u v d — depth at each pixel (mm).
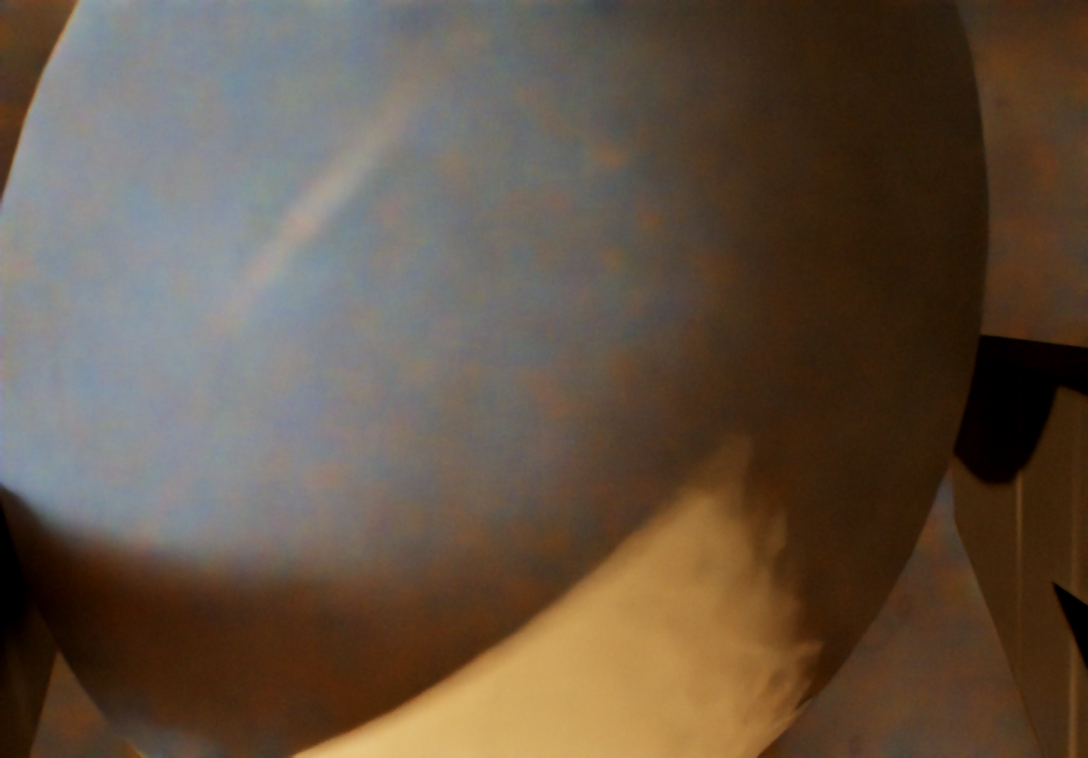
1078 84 193
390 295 97
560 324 97
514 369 98
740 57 98
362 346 98
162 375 101
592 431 99
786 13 99
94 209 102
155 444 103
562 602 103
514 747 108
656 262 98
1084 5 190
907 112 103
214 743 112
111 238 102
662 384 99
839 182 101
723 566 105
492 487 100
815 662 114
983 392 127
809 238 100
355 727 107
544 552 101
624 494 101
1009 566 126
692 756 114
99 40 104
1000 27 189
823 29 100
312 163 97
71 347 104
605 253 97
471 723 107
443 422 99
